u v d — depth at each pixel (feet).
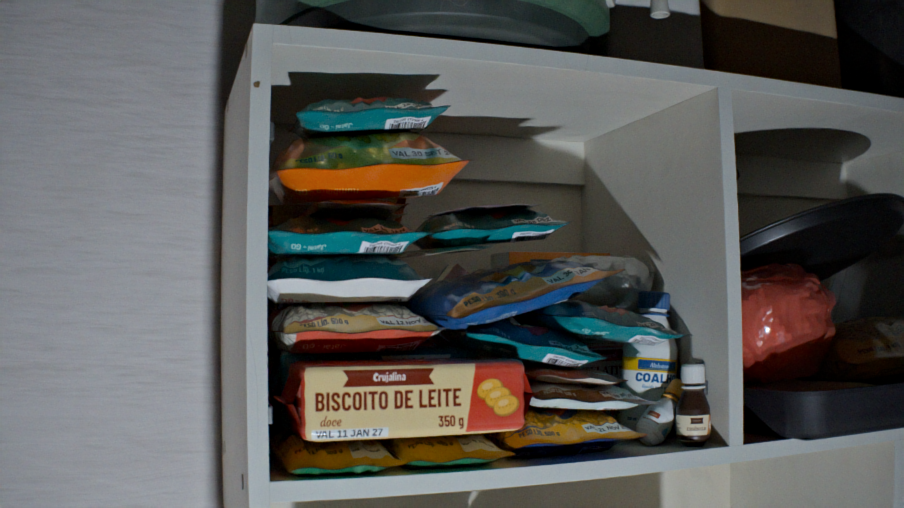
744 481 3.306
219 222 2.856
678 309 2.642
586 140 3.240
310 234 2.033
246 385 1.948
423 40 2.175
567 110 2.768
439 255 3.081
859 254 3.099
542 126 3.000
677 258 2.656
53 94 2.708
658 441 2.423
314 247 2.091
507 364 2.170
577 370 2.356
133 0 2.825
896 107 2.717
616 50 2.719
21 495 2.549
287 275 2.133
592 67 2.330
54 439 2.604
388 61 2.219
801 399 2.344
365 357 2.259
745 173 3.517
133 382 2.709
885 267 3.449
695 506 3.331
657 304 2.606
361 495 2.008
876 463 2.646
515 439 2.229
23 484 2.555
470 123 2.947
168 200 2.806
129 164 2.773
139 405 2.708
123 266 2.736
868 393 2.385
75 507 2.602
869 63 3.145
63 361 2.640
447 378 2.108
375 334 2.137
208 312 2.815
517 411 2.166
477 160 3.122
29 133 2.671
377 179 2.188
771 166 3.568
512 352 2.282
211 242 2.841
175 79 2.850
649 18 2.786
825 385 2.629
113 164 2.756
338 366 2.019
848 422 2.380
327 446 2.052
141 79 2.812
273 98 2.565
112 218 2.739
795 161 3.617
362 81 2.404
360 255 2.277
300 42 2.069
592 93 2.554
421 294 2.418
